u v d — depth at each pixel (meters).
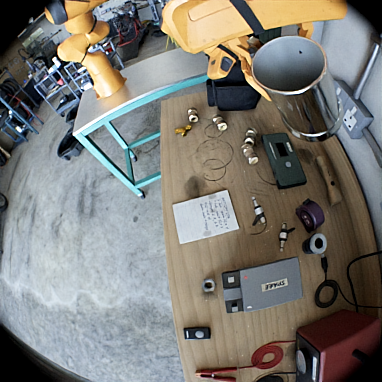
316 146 0.488
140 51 2.869
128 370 0.842
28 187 1.855
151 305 1.086
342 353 0.142
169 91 0.699
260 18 0.109
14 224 1.652
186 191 0.498
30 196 1.765
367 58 0.183
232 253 0.416
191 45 0.149
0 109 2.104
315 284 0.342
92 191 1.552
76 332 1.008
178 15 0.111
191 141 0.563
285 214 0.429
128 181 1.157
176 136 0.582
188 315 0.368
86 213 1.469
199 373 0.278
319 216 0.344
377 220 0.290
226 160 0.516
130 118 1.863
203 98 0.642
